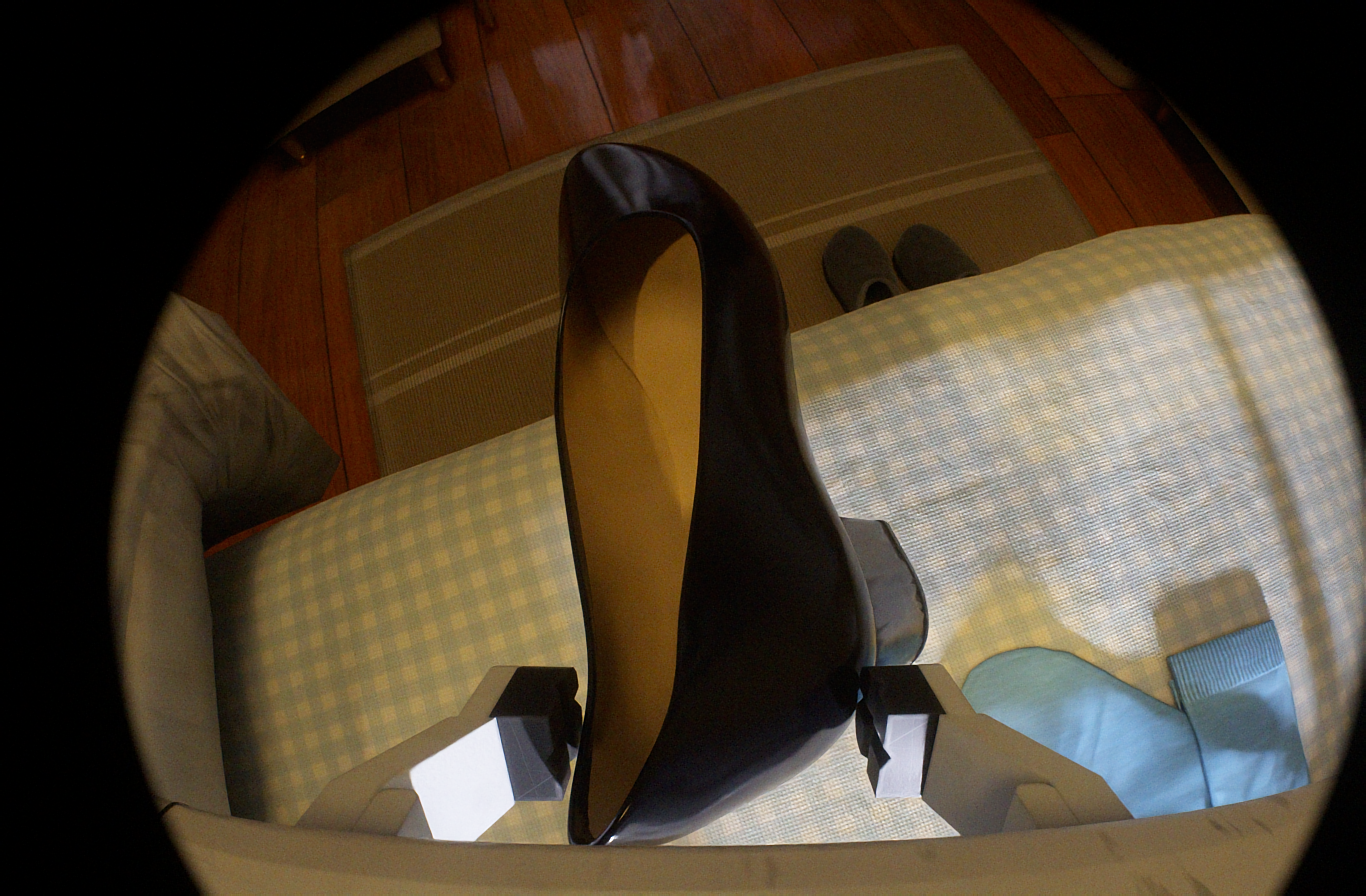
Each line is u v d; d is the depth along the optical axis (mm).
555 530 264
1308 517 248
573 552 134
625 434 196
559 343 181
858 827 238
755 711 90
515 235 885
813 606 102
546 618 258
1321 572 243
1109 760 231
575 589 259
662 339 204
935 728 87
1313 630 239
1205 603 245
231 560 285
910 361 270
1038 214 847
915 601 157
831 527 115
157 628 200
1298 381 258
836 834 239
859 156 877
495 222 891
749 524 107
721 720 87
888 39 928
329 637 263
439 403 846
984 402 264
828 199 866
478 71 965
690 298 197
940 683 93
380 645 262
